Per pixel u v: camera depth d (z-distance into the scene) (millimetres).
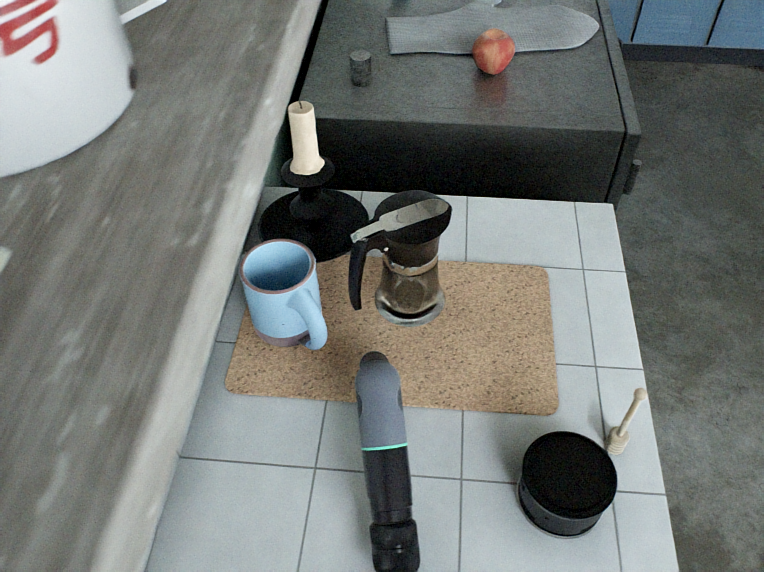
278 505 681
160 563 645
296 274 808
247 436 731
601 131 979
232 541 658
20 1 180
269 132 243
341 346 802
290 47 267
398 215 739
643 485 688
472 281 865
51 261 187
